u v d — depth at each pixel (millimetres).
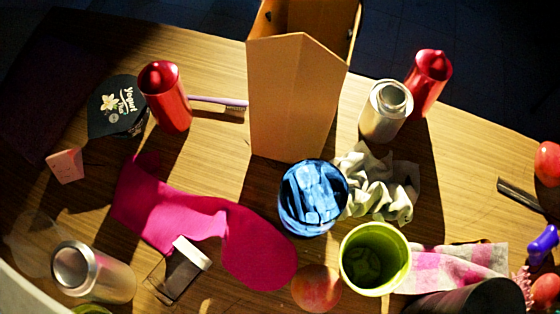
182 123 595
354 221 575
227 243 555
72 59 642
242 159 610
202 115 639
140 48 694
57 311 146
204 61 682
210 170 602
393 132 596
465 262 526
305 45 388
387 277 504
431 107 658
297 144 540
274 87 438
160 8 1881
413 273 527
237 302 524
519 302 345
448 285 495
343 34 607
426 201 589
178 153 612
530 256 534
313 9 576
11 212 557
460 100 1705
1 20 747
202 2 1897
